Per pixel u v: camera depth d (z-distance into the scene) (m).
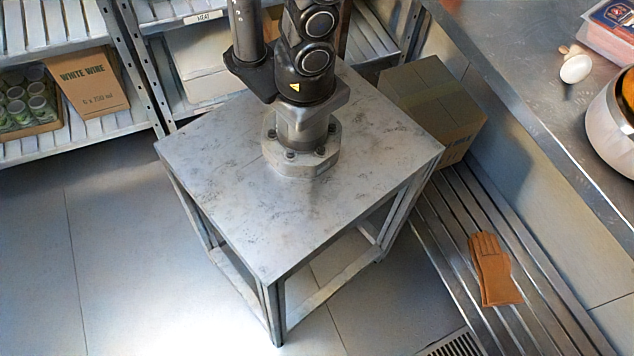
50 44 1.159
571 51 0.801
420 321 1.368
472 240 1.345
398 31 1.825
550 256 1.390
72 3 1.247
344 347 1.327
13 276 1.389
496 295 1.252
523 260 1.331
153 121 1.548
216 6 1.266
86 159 1.629
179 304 1.365
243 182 0.824
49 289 1.373
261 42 0.689
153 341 1.305
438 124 1.276
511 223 1.396
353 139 0.887
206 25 1.576
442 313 1.384
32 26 1.191
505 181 1.481
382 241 1.322
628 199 0.639
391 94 1.365
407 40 1.733
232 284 1.286
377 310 1.381
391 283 1.429
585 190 0.670
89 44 1.203
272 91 0.692
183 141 0.867
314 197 0.813
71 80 1.368
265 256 0.749
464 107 1.314
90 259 1.429
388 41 1.803
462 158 1.529
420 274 1.449
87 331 1.312
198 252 1.457
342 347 1.318
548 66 0.778
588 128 0.675
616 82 0.685
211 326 1.335
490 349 1.191
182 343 1.306
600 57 0.796
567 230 1.286
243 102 0.926
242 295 1.248
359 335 1.339
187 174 0.828
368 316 1.370
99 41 1.208
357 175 0.842
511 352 1.190
